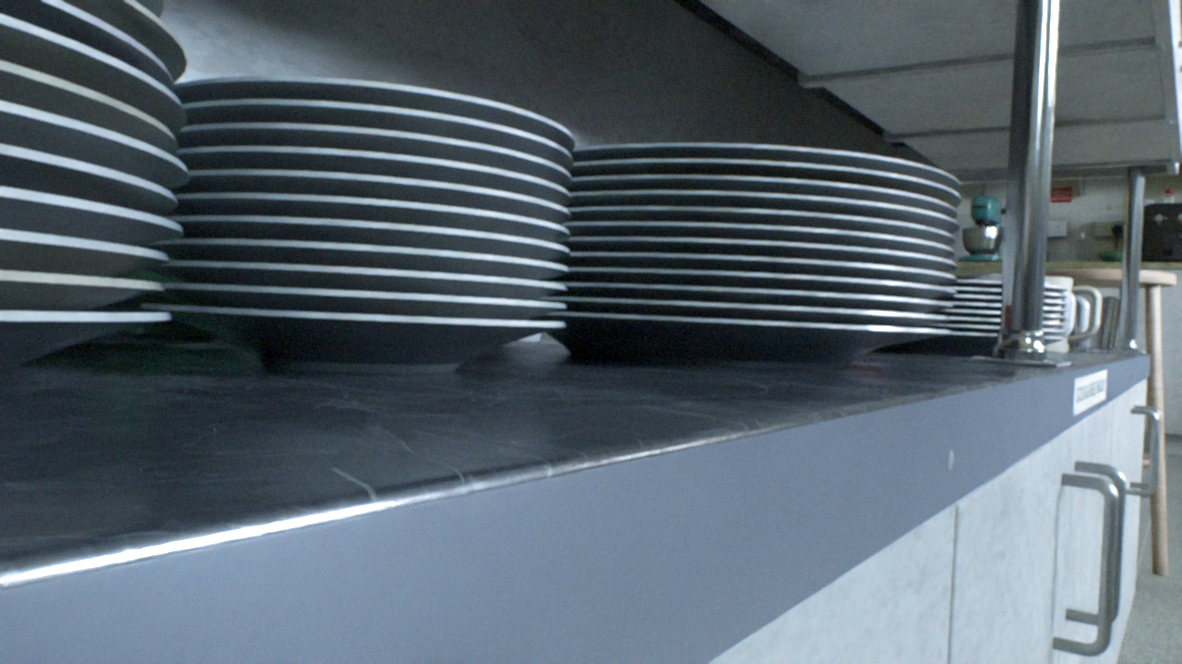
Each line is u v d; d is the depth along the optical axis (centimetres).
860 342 44.1
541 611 13.4
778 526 21.0
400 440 14.8
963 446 37.7
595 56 109.9
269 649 9.4
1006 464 46.7
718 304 39.4
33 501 9.3
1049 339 87.3
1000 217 492.1
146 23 17.2
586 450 14.7
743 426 19.6
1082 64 118.1
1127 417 136.9
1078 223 490.4
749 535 19.6
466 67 91.0
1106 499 68.1
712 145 39.4
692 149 39.8
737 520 19.1
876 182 41.4
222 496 10.0
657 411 21.5
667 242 39.8
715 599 18.4
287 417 17.1
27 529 8.2
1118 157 176.6
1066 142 165.4
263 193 25.0
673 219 40.9
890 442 28.5
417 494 11.3
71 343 18.0
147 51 17.3
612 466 14.9
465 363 37.5
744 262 39.5
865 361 62.1
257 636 9.3
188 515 9.0
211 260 27.1
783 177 40.5
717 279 40.0
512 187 28.3
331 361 28.4
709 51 134.7
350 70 78.8
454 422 17.5
